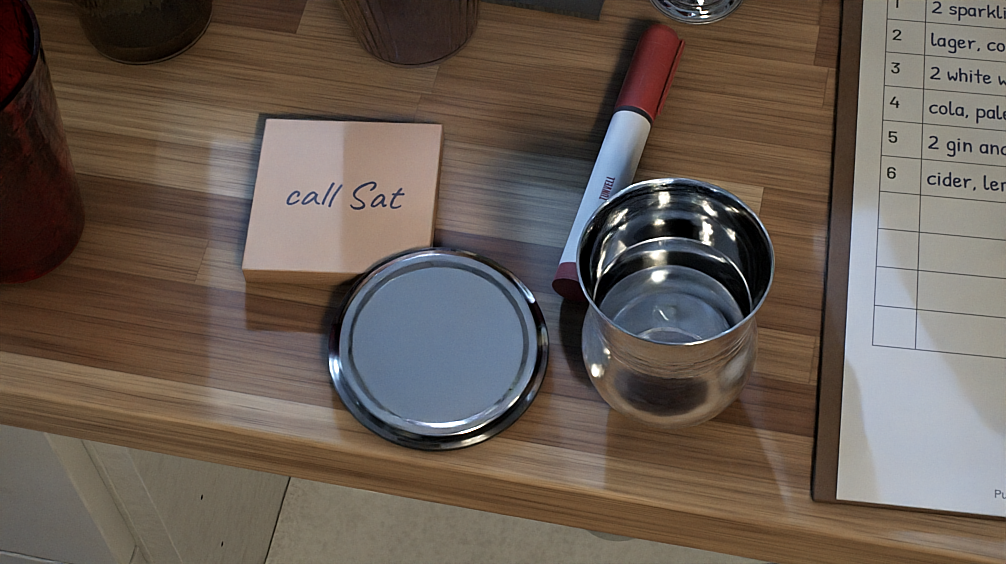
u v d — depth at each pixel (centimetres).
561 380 74.6
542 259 77.6
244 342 76.2
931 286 75.6
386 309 75.2
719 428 73.2
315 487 119.3
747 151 79.9
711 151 80.0
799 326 75.4
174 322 76.9
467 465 72.9
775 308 75.9
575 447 73.1
